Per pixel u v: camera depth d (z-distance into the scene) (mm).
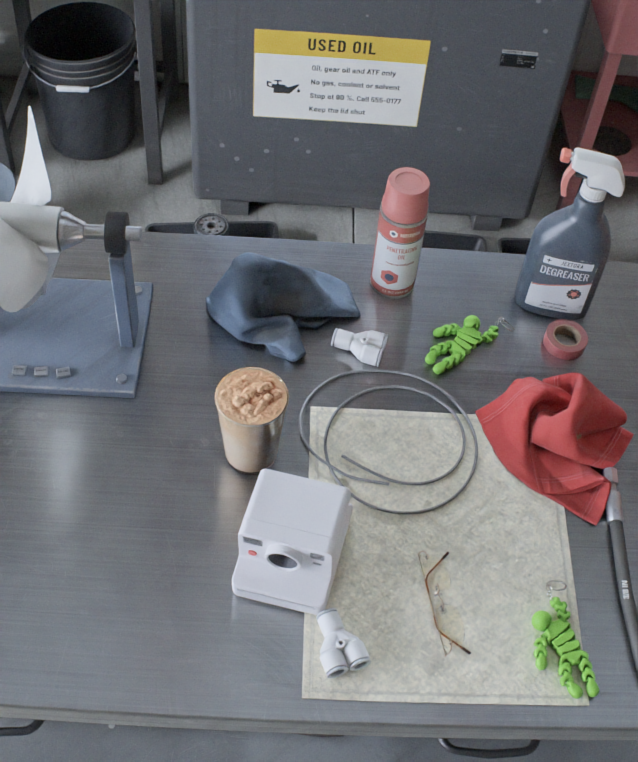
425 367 1423
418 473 1314
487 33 2358
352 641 1141
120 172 2944
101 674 1123
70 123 2844
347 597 1201
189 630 1164
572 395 1351
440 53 2406
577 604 1219
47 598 1173
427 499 1291
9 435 1305
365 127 2590
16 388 1338
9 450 1291
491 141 2619
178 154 3009
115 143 2952
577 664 1163
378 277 1476
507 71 2443
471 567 1237
